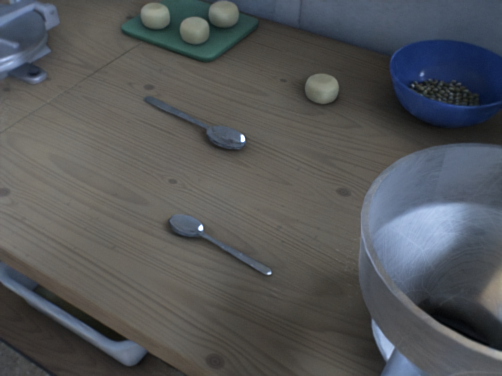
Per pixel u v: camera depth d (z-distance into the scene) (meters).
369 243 0.275
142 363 1.248
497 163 0.335
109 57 0.907
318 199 0.681
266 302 0.574
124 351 1.130
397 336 0.274
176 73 0.876
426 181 0.342
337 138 0.766
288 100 0.828
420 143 0.760
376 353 0.534
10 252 0.618
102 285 0.587
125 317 0.559
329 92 0.801
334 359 0.529
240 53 0.921
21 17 0.900
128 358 1.200
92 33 0.962
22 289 1.221
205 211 0.665
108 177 0.705
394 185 0.326
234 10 0.945
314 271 0.603
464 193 0.353
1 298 1.367
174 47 0.914
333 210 0.668
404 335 0.267
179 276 0.596
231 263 0.610
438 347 0.251
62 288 0.596
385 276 0.261
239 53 0.921
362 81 0.866
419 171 0.333
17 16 0.902
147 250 0.621
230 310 0.567
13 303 1.357
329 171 0.718
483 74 0.814
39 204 0.670
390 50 0.932
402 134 0.774
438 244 0.363
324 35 0.983
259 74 0.877
